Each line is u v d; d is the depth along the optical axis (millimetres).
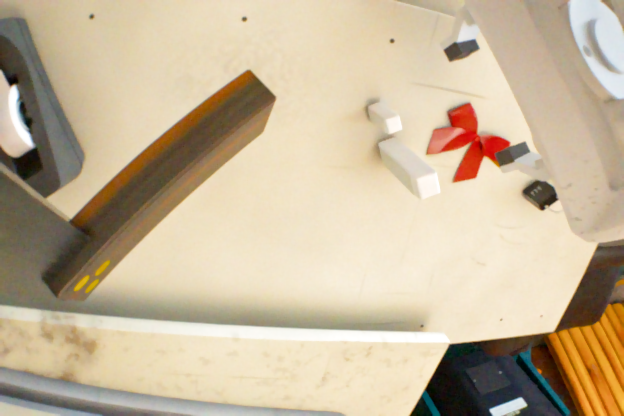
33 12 228
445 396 1622
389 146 404
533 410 1514
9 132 228
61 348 350
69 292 94
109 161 331
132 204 98
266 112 118
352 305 521
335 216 448
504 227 537
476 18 227
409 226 486
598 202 227
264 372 458
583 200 235
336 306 514
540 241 574
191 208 387
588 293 1173
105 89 296
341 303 514
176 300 434
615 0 148
